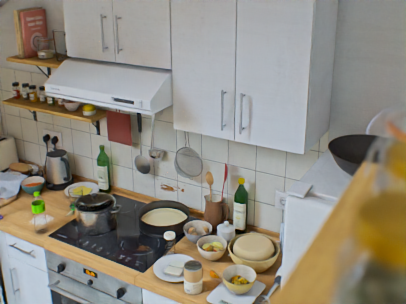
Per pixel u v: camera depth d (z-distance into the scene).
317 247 0.543
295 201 1.619
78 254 2.324
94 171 2.988
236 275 2.090
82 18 2.276
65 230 2.513
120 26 2.178
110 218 2.482
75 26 2.312
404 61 1.921
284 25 1.797
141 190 2.834
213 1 1.914
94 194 2.495
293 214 1.636
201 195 2.622
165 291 2.083
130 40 2.172
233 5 1.876
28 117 3.159
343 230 0.574
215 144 2.483
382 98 2.006
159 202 2.659
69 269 2.415
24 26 2.694
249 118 1.982
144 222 2.452
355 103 2.069
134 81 2.124
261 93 1.923
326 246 0.545
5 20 3.019
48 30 2.856
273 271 2.189
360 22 1.964
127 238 2.441
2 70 3.159
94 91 2.152
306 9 1.738
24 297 2.704
